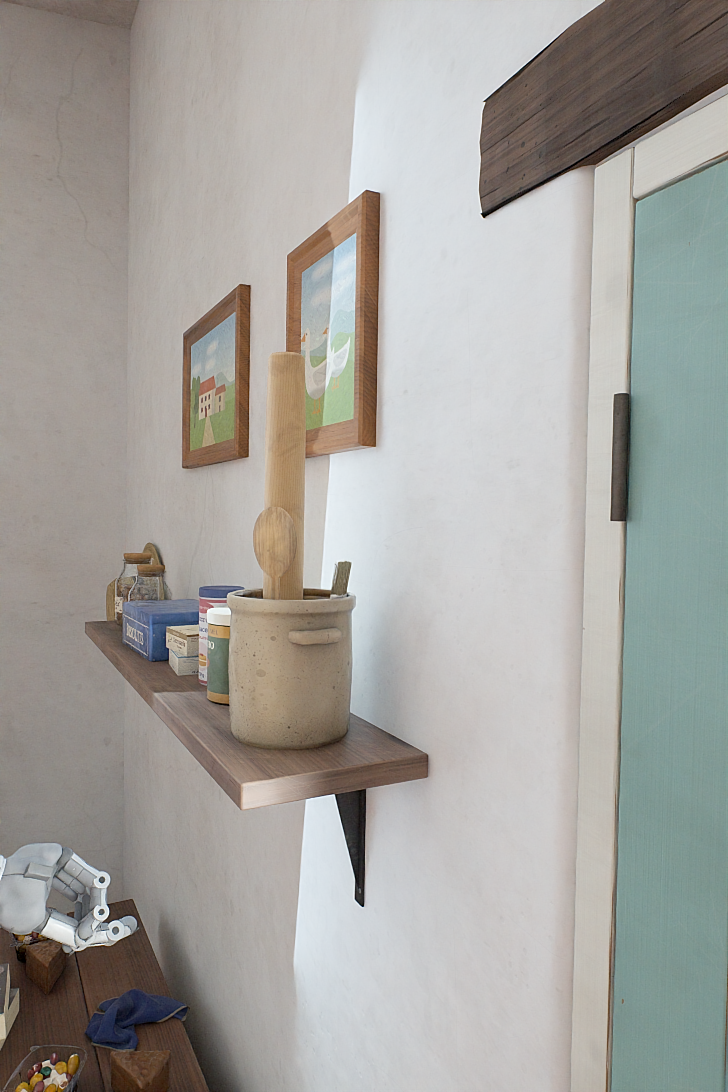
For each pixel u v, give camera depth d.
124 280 2.489
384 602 0.912
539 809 0.659
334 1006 1.037
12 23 2.306
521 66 0.684
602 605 0.599
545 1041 0.651
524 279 0.679
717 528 0.506
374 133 0.939
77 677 2.460
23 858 0.994
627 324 0.577
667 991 0.541
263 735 0.821
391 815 0.895
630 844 0.572
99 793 2.506
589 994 0.610
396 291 0.888
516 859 0.687
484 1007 0.730
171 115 1.935
